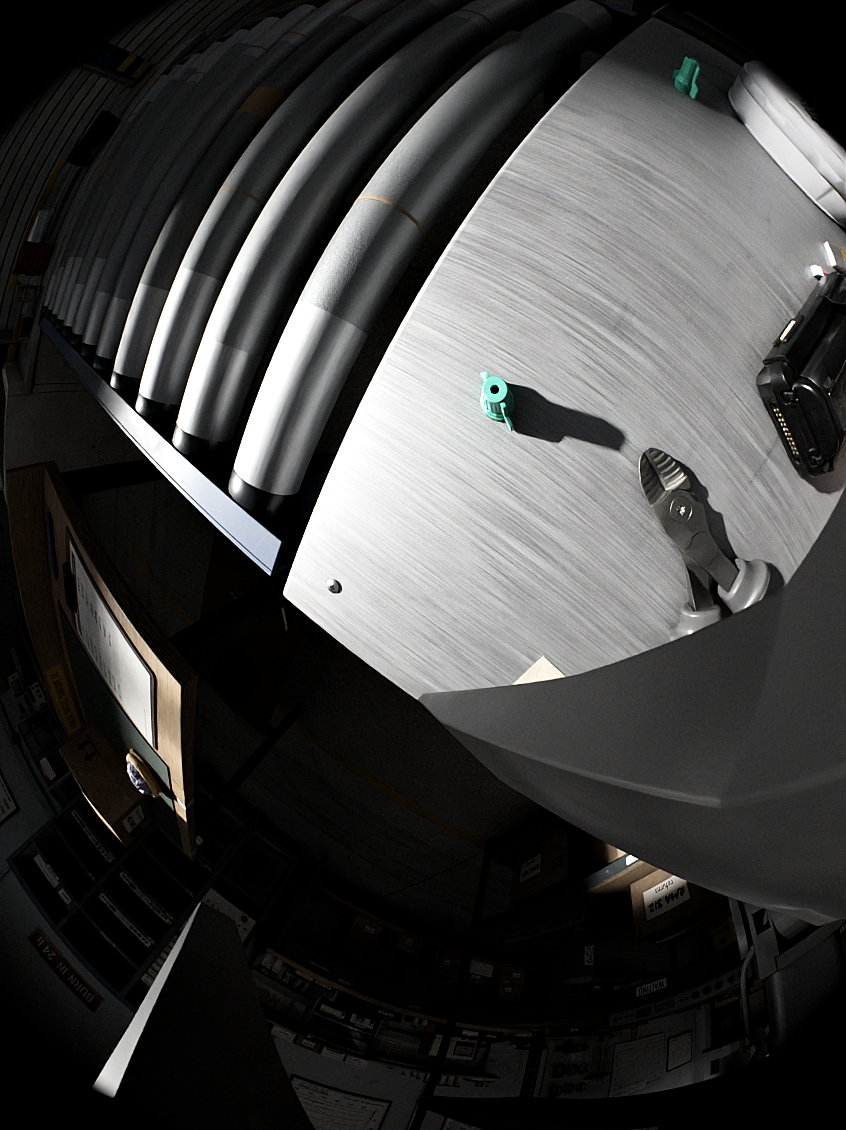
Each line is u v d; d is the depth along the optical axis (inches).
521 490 5.53
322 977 43.55
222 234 5.84
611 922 26.89
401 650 7.06
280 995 44.43
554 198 3.70
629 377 4.44
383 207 4.61
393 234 5.00
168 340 6.99
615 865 26.85
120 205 5.92
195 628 15.60
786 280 2.31
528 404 5.10
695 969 8.13
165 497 55.81
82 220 7.08
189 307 6.74
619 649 5.71
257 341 7.04
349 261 5.16
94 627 14.41
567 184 3.49
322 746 60.02
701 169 2.10
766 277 2.57
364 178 29.94
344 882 81.35
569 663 6.08
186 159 4.89
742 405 3.77
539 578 5.84
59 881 23.93
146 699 13.74
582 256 3.99
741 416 3.84
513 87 2.74
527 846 48.51
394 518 6.32
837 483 3.07
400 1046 39.20
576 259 4.05
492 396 4.12
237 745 71.15
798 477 3.57
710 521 4.57
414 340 5.31
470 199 28.25
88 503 69.90
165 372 7.48
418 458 5.89
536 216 3.95
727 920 22.67
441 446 5.72
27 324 10.83
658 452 4.41
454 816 55.91
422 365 5.40
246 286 5.90
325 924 73.37
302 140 4.82
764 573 3.74
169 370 7.53
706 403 4.06
